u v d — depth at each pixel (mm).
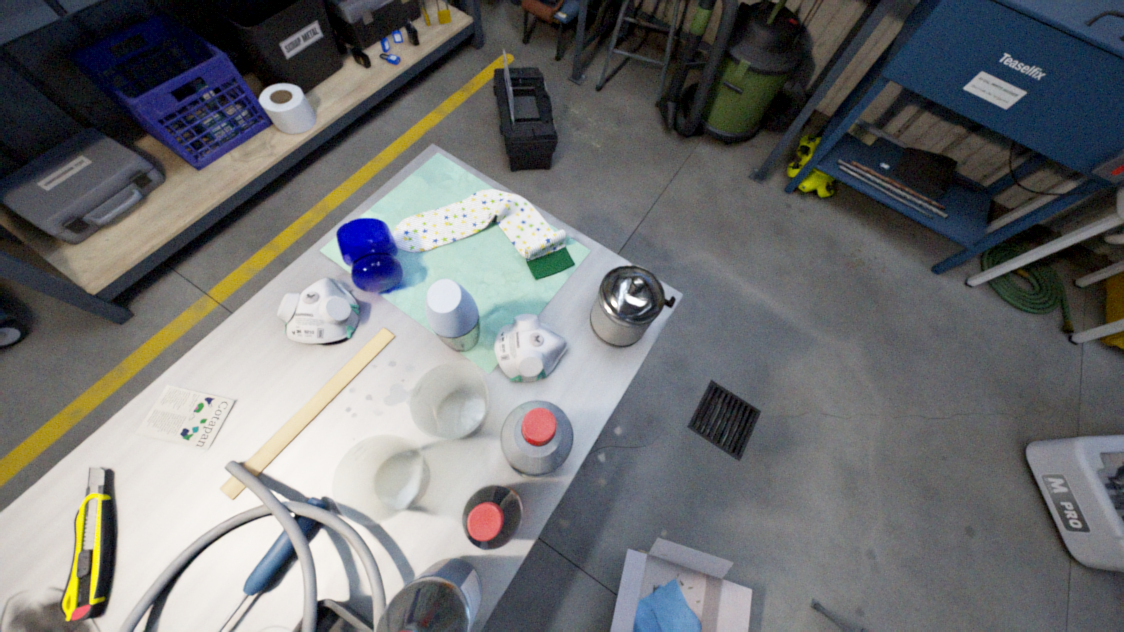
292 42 1503
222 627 463
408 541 534
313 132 1597
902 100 1872
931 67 1320
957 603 1314
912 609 1292
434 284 511
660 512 1325
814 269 1795
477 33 2053
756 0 1887
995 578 1357
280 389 592
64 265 1272
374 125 1847
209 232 1545
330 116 1633
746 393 1525
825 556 1327
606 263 741
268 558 487
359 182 1713
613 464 1369
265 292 648
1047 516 1463
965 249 1728
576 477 1340
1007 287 1852
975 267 1906
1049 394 1671
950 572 1349
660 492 1350
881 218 1965
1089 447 1384
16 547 486
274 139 1557
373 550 526
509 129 1643
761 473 1412
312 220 1615
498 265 713
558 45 2094
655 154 1968
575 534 1272
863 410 1550
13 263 1062
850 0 1709
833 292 1756
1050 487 1446
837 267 1814
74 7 920
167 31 1413
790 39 1618
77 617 455
